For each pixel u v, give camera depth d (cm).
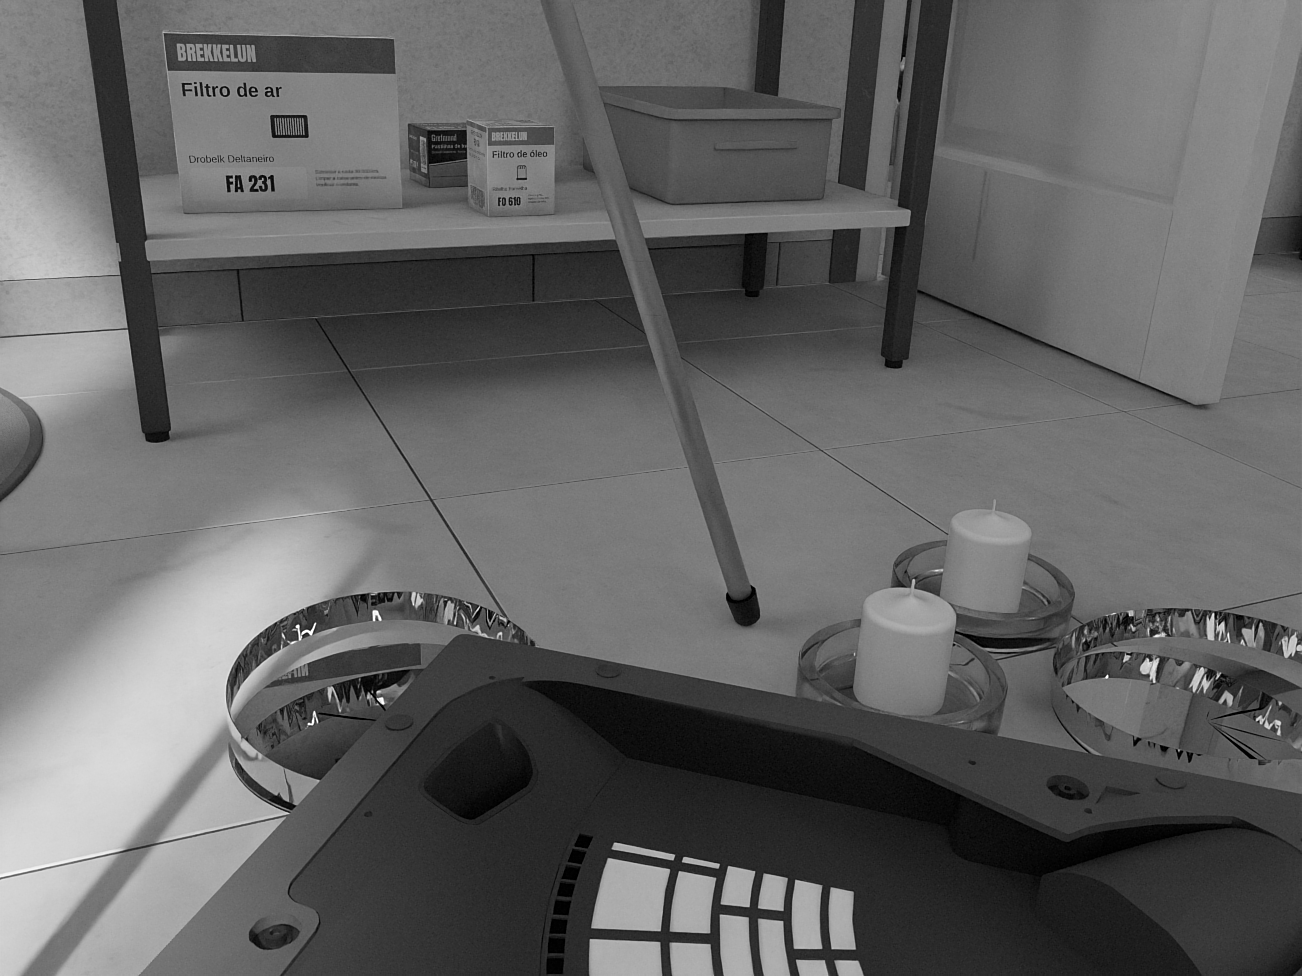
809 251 211.9
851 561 110.0
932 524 118.8
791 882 57.3
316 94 137.0
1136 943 50.5
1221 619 94.8
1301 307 212.4
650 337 84.8
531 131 140.4
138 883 67.9
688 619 98.7
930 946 53.7
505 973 50.4
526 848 57.2
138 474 122.6
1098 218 167.4
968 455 136.9
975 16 188.1
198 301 173.9
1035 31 175.7
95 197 163.5
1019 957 53.3
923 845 60.1
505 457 130.9
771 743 63.0
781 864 58.4
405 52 172.6
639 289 82.7
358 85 138.3
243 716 83.0
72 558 104.7
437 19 172.6
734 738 63.5
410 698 63.4
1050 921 55.0
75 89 157.9
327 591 100.9
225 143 135.6
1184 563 112.3
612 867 57.9
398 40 171.6
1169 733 85.4
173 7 158.9
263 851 52.0
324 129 138.8
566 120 185.7
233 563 105.0
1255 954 49.1
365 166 141.9
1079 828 55.3
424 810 55.0
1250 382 168.1
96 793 75.1
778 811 62.2
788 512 119.9
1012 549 96.4
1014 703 88.8
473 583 103.2
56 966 62.0
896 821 61.8
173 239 123.9
